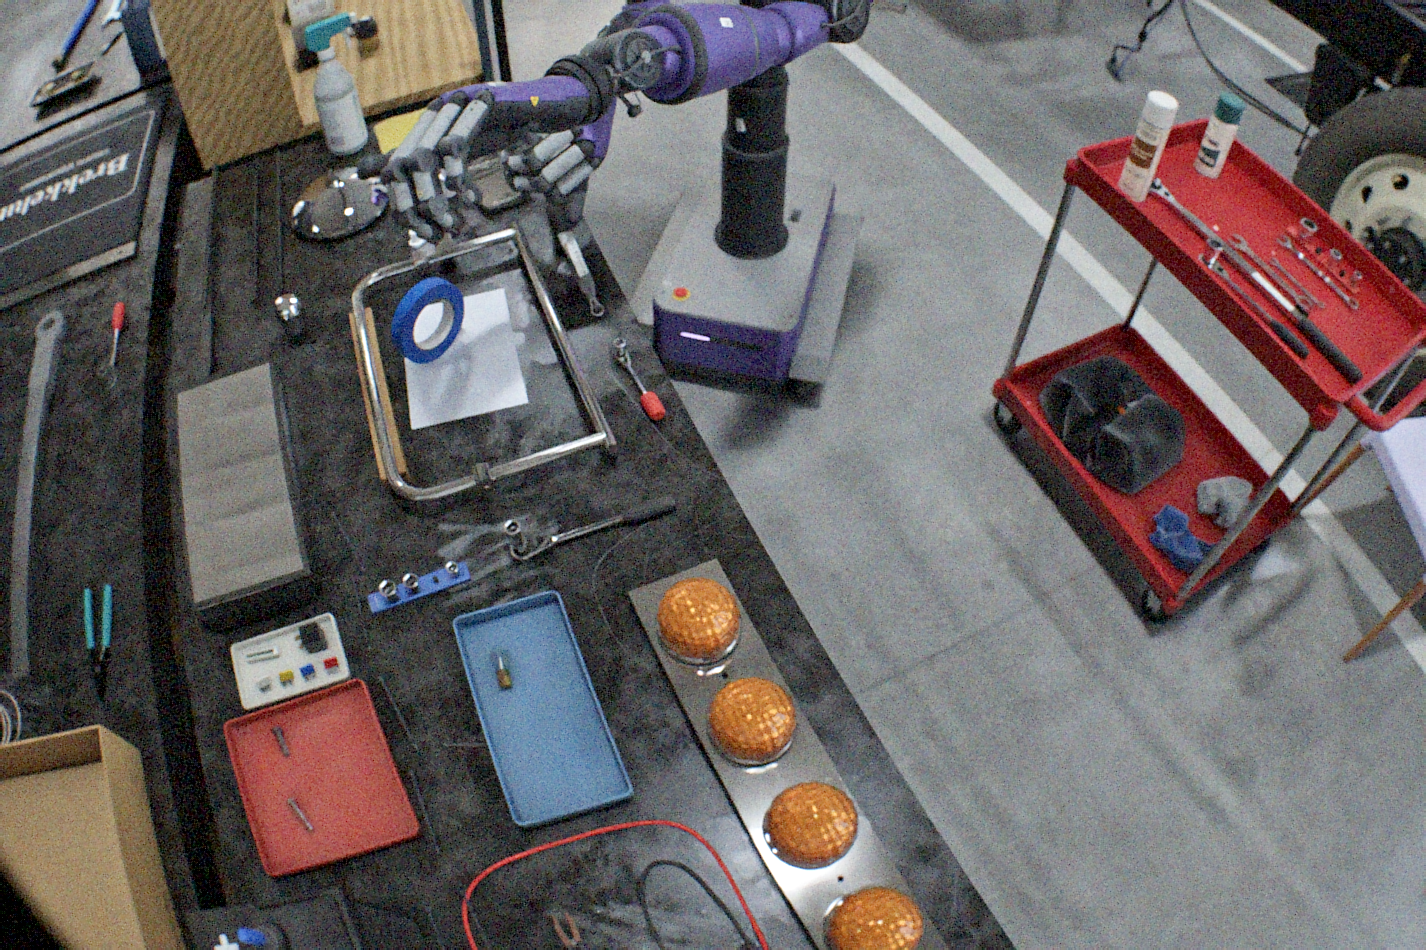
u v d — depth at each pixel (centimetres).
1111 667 181.6
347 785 74.7
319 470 104.1
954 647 185.8
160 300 129.9
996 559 202.7
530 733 82.6
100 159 153.6
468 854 71.9
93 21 215.1
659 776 80.8
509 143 98.3
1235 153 180.9
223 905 65.5
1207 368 251.5
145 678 78.2
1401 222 205.5
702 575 95.7
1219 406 240.5
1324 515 211.9
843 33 134.7
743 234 228.9
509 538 94.6
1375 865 136.0
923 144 326.8
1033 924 137.9
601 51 102.8
